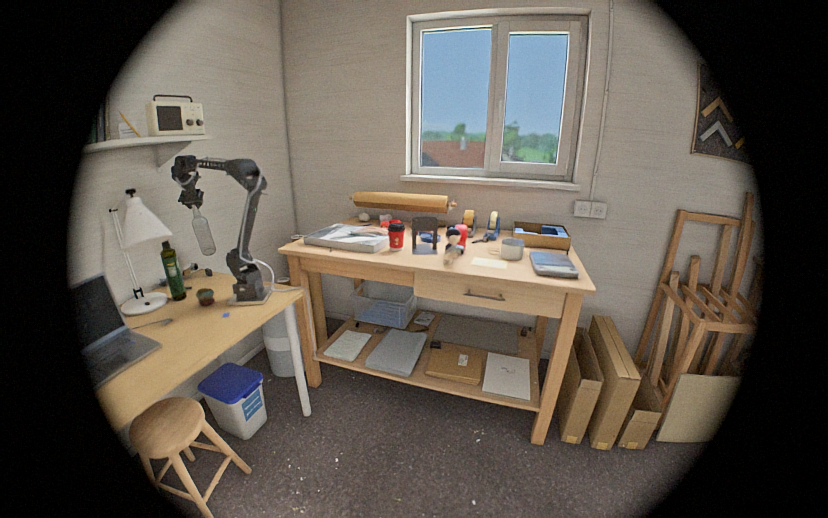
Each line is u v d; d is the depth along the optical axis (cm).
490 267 126.3
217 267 167.6
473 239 164.6
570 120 161.7
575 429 137.2
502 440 144.1
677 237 151.6
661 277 162.3
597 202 162.2
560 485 120.0
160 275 135.0
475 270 123.0
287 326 136.7
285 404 163.2
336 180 208.7
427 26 169.1
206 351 91.7
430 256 138.1
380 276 137.6
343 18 171.5
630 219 160.9
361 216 197.2
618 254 168.7
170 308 115.6
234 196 173.4
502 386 146.9
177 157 116.0
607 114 148.2
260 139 186.2
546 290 116.4
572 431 138.1
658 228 157.4
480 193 182.1
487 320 208.2
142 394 71.5
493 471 128.4
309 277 191.2
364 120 189.0
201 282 140.0
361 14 167.8
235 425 135.0
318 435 145.4
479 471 128.7
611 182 158.2
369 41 172.0
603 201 162.6
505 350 173.7
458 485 122.5
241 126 170.4
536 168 175.6
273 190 203.8
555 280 114.5
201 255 156.6
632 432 130.7
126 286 119.1
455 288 128.0
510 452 137.5
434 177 183.8
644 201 155.6
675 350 161.8
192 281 140.7
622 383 121.6
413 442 143.5
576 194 165.9
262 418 148.0
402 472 128.4
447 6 153.6
